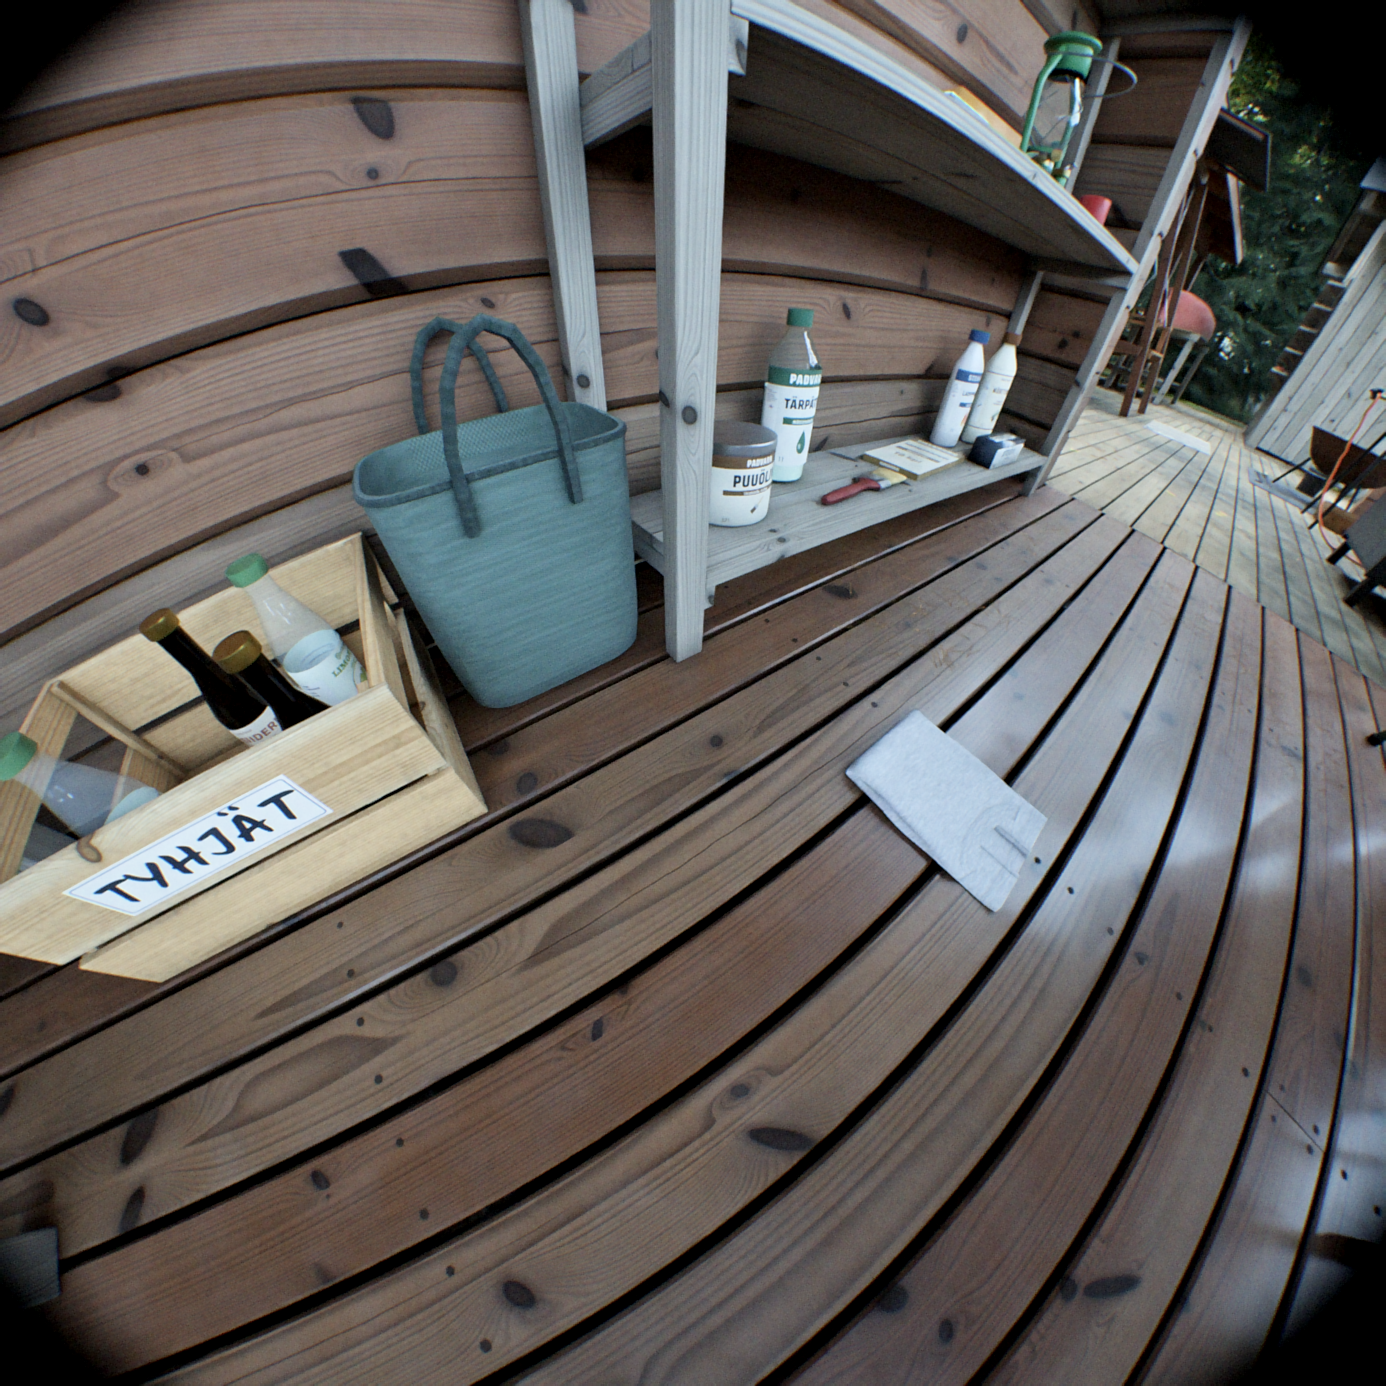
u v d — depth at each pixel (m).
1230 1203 0.152
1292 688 0.508
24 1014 0.223
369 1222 0.189
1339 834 0.328
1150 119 0.387
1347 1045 0.193
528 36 0.186
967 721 0.478
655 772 0.441
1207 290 4.411
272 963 0.300
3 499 0.189
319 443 0.338
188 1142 0.198
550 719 0.487
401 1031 0.278
